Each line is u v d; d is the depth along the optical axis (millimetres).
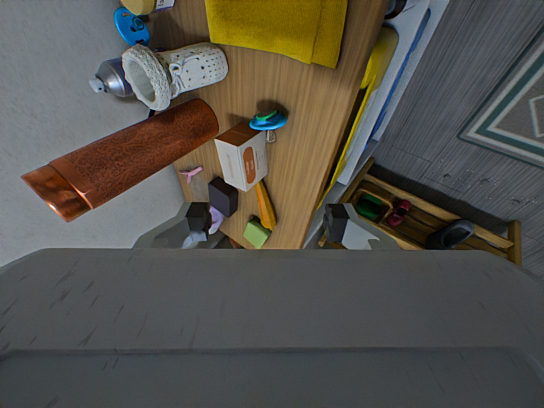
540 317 71
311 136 309
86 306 71
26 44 318
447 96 839
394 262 88
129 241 646
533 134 763
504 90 742
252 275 81
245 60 299
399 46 502
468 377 60
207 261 86
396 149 1061
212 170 524
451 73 796
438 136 931
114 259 86
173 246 119
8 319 67
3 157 354
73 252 89
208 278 80
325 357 63
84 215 504
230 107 367
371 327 68
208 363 61
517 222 937
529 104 728
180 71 292
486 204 977
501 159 856
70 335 64
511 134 795
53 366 60
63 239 492
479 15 684
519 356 65
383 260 89
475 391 58
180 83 309
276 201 448
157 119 346
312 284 79
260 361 62
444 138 923
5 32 299
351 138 581
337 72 242
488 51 716
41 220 439
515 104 746
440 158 975
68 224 485
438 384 59
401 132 1005
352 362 62
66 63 361
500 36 684
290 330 66
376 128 885
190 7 300
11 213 396
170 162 368
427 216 1007
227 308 71
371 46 223
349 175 782
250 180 375
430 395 57
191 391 56
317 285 79
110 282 78
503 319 71
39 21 317
